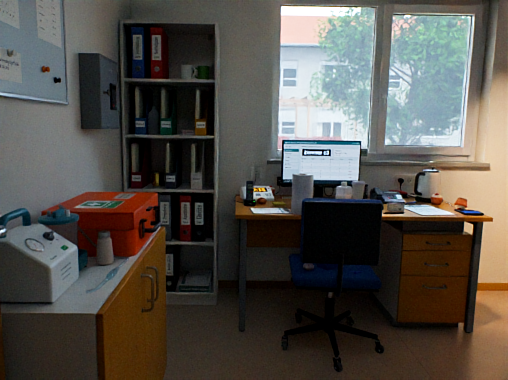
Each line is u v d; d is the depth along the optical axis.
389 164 3.038
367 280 2.121
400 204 2.531
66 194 1.844
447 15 3.055
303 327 2.330
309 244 2.063
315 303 2.926
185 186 2.883
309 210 2.040
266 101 3.000
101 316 1.015
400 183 3.061
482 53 3.085
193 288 2.835
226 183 3.080
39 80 1.551
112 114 2.179
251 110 3.008
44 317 1.012
